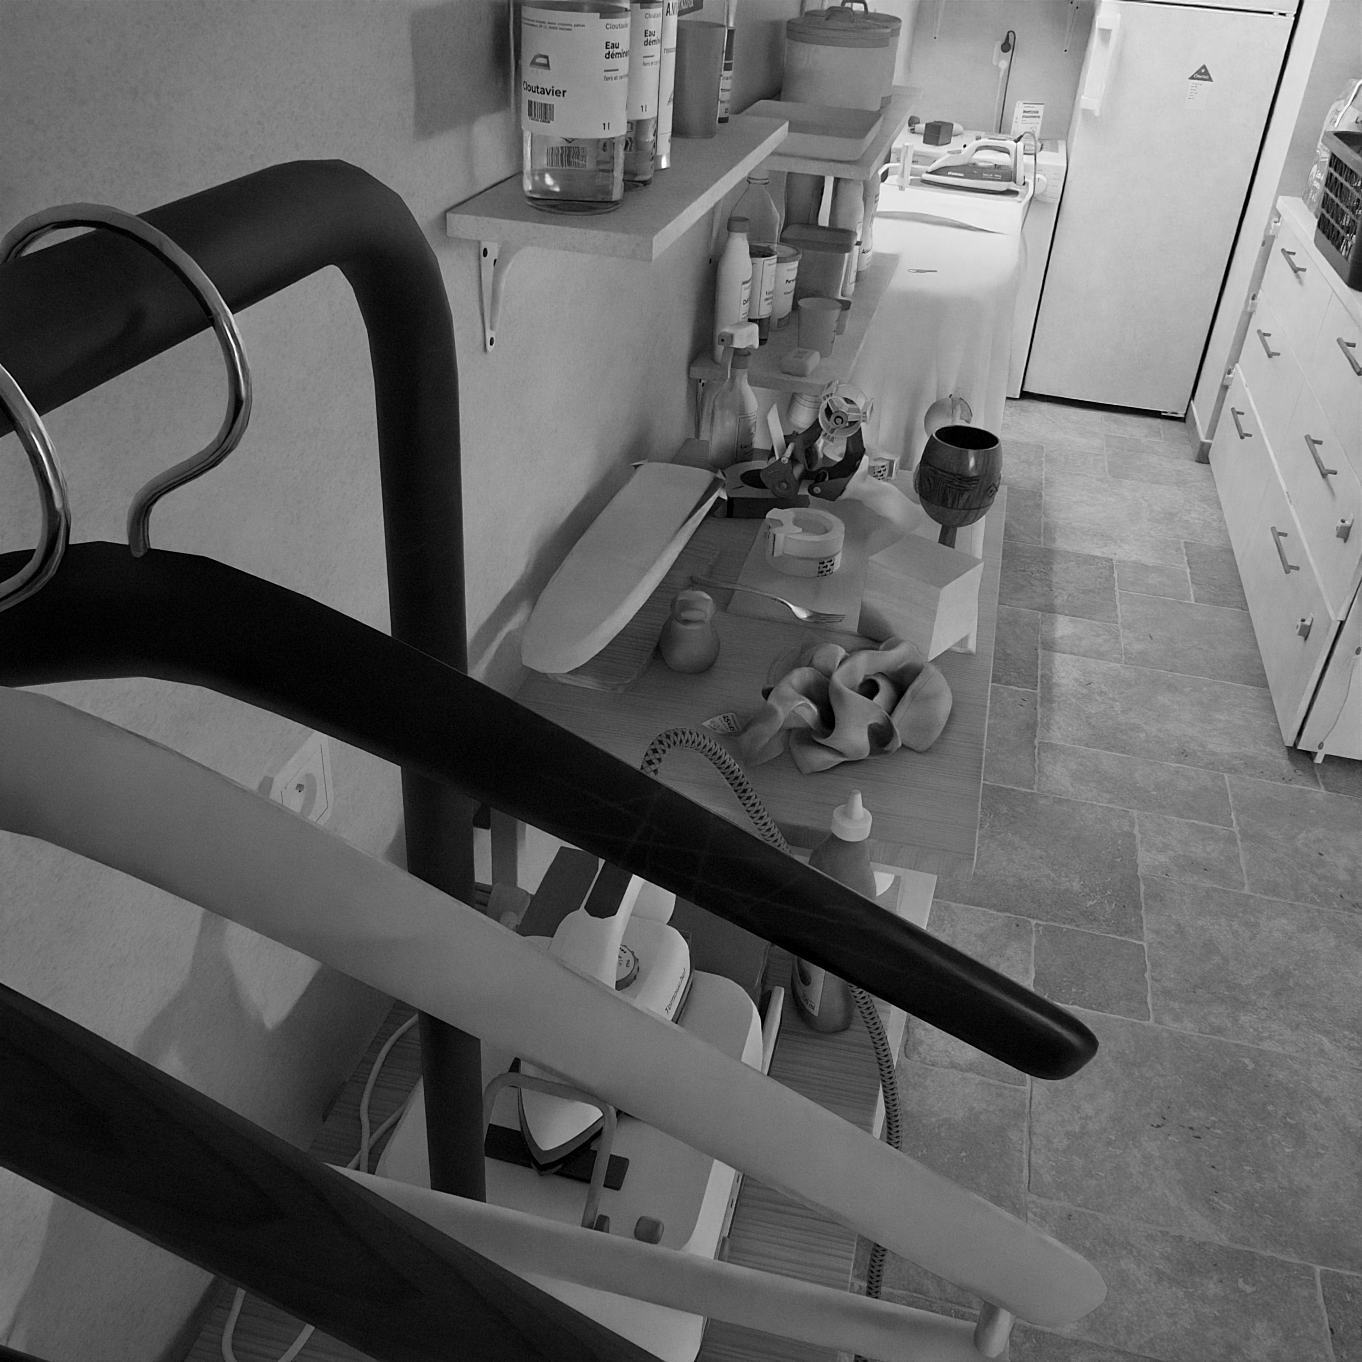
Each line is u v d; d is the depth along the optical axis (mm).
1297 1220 1905
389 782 1120
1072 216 4496
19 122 561
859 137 1968
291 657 275
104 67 607
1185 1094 2096
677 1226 830
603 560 1404
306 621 270
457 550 413
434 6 932
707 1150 241
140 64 632
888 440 2991
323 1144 1055
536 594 1442
